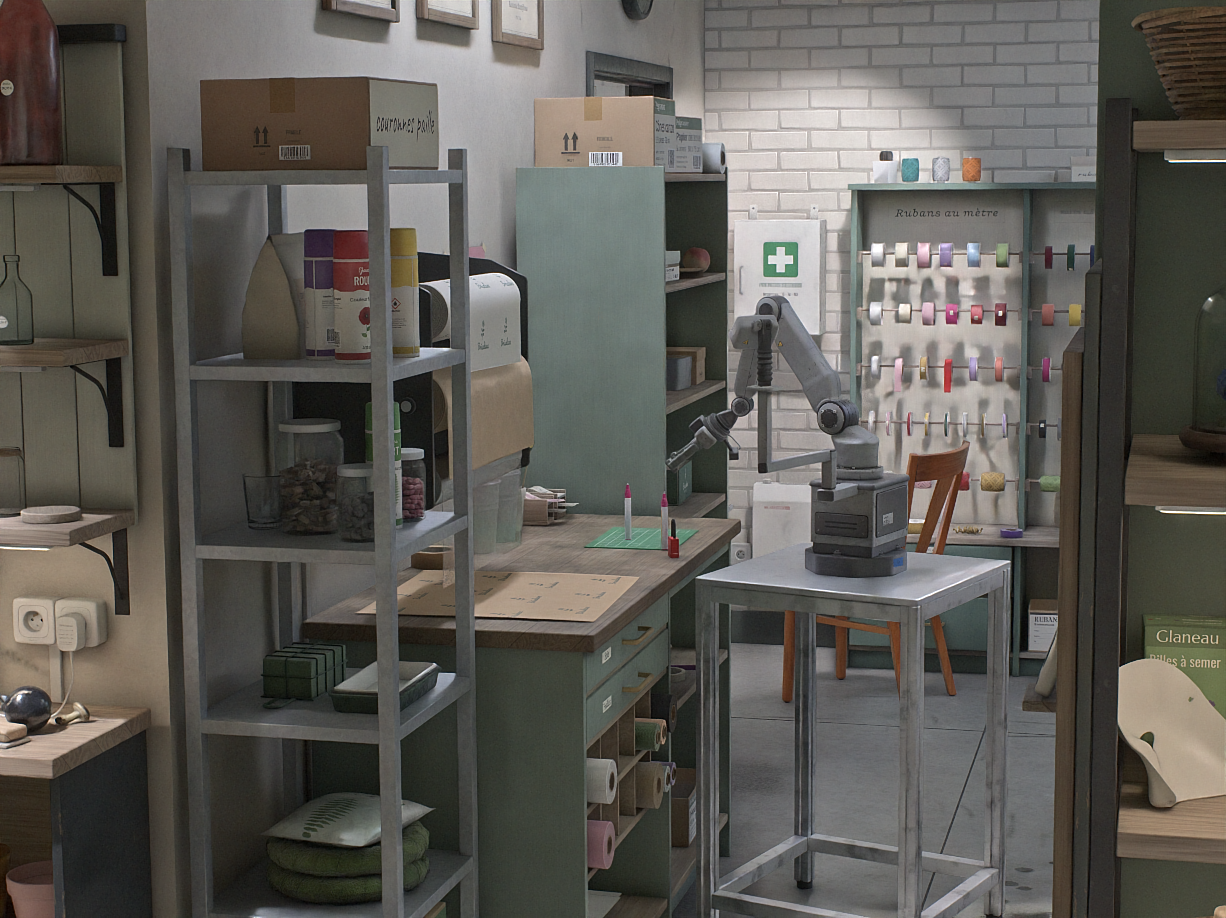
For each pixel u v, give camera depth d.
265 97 3.819
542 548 5.248
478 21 5.465
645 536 5.394
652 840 5.072
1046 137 7.892
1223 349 2.230
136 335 3.848
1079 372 1.925
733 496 8.350
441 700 4.091
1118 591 1.931
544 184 5.725
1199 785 2.071
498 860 4.374
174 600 3.931
